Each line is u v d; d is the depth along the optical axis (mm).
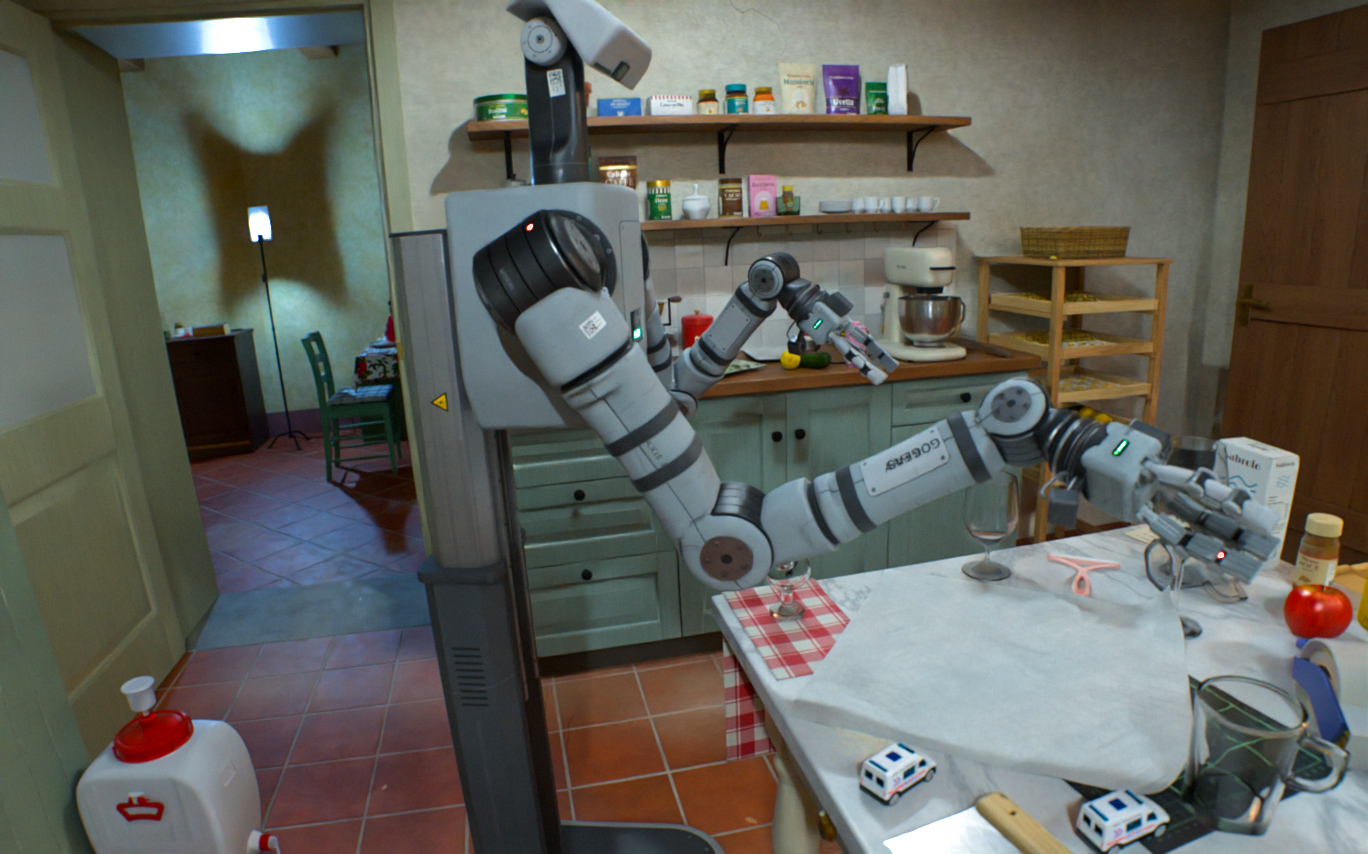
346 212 5515
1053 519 623
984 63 2728
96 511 2156
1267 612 887
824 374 2306
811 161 2687
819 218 2520
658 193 2492
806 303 1196
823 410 2386
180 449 2868
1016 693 776
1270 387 2799
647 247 1177
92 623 2071
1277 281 2715
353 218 5536
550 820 1199
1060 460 658
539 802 1143
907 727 736
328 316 5670
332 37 2586
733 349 1315
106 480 2228
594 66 813
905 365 2380
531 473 2230
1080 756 666
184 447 2908
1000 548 2658
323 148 5366
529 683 1124
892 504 747
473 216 809
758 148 2637
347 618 2866
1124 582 997
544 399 871
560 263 687
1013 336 2889
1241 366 2905
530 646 1136
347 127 5367
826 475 789
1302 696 688
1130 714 717
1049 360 2550
